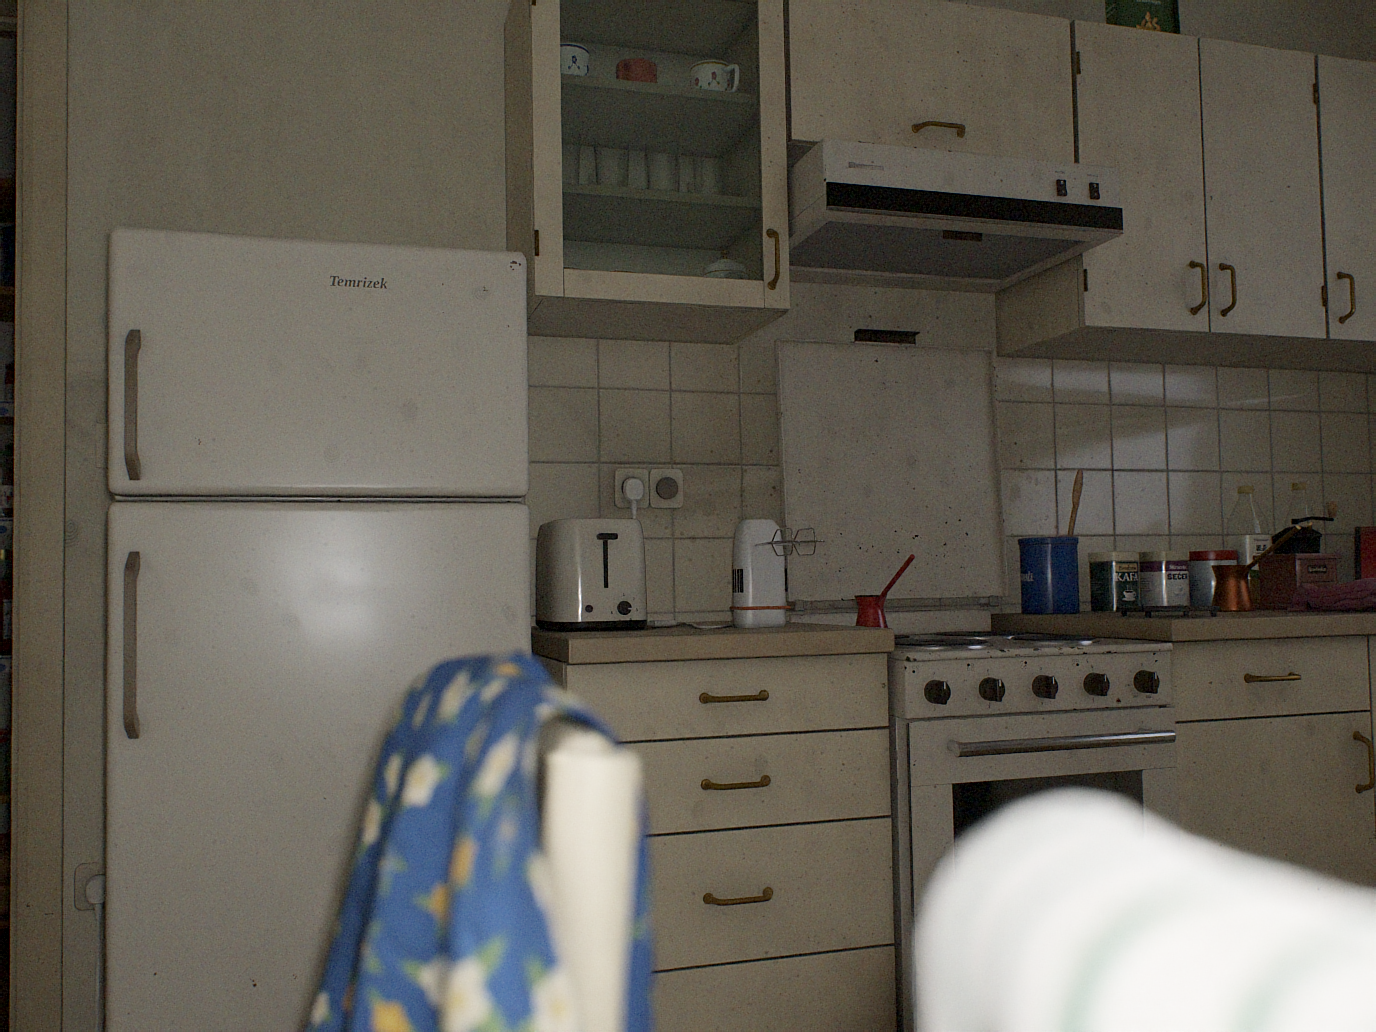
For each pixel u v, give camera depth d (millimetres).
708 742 1786
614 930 430
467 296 1660
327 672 1580
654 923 1749
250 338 1573
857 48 2203
